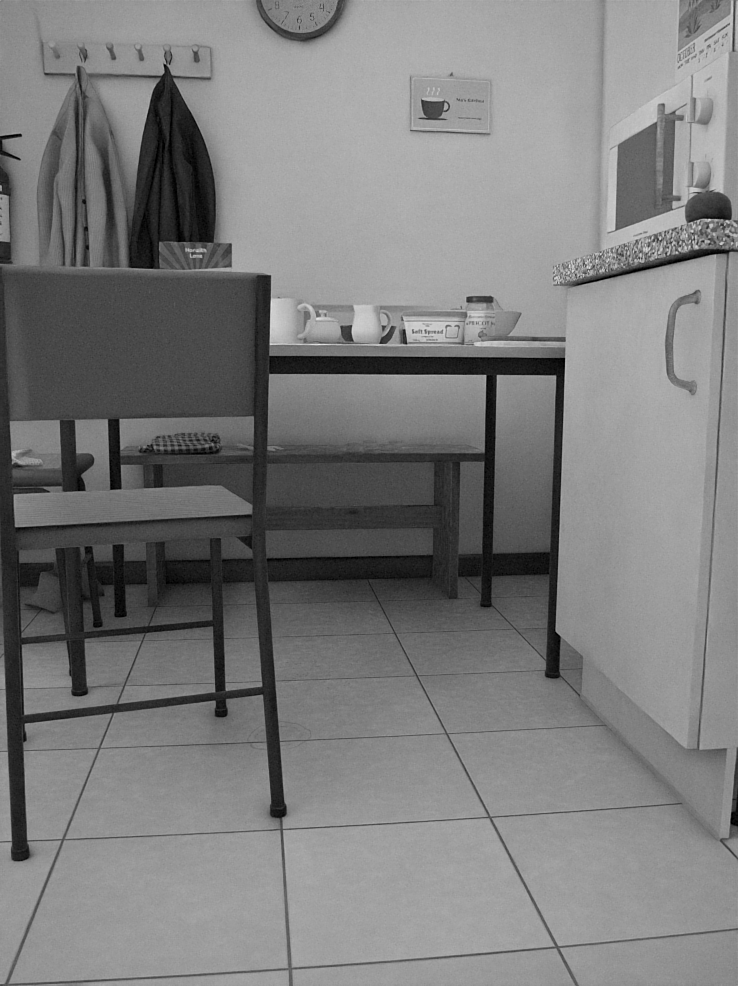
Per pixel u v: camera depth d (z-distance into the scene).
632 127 1.628
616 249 1.471
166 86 2.588
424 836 1.353
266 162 2.764
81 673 1.909
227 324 1.308
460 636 2.358
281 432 2.889
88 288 1.226
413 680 2.029
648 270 1.415
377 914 1.156
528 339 1.956
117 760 1.604
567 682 2.017
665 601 1.373
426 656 2.196
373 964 1.056
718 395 1.234
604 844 1.328
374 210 2.826
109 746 1.663
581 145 2.878
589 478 1.687
